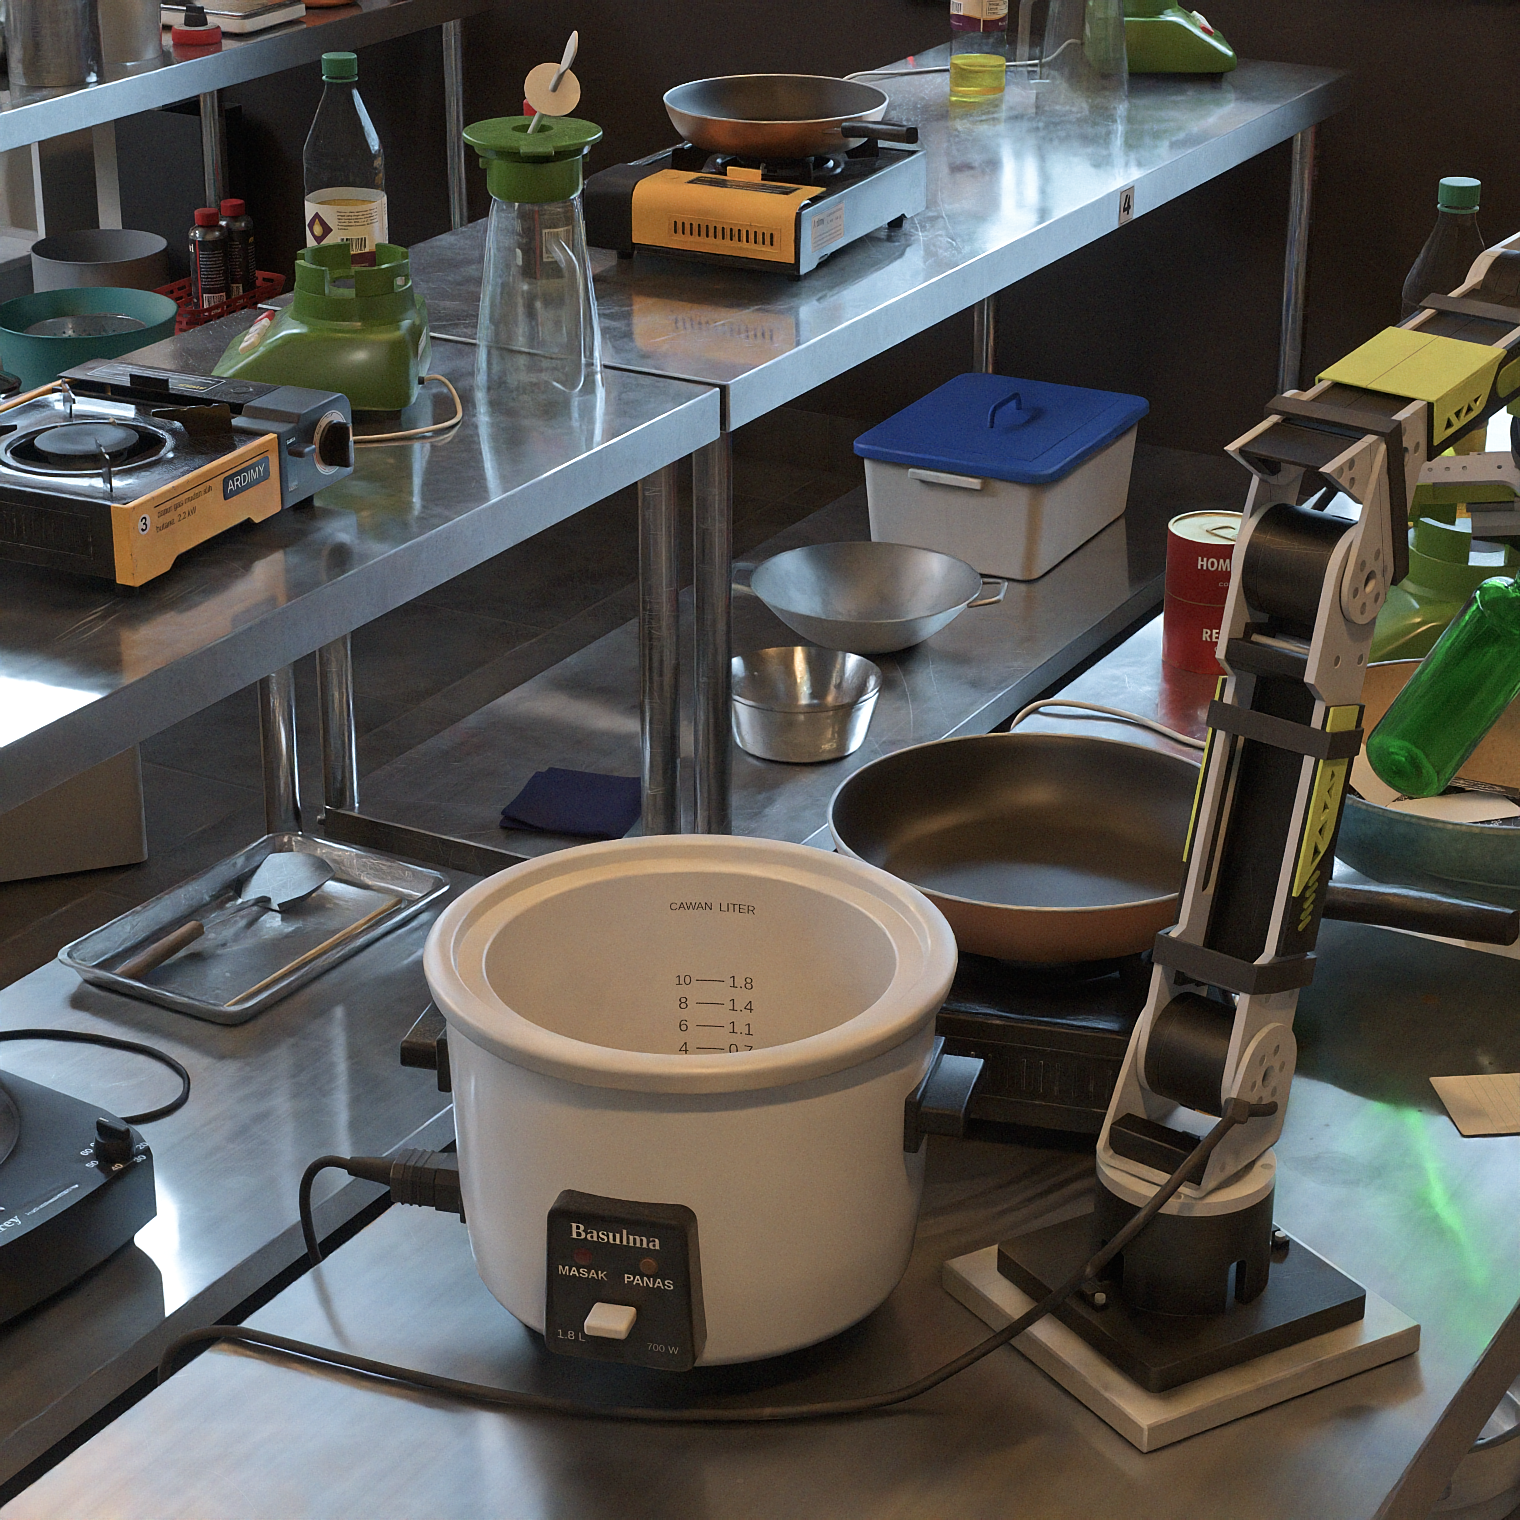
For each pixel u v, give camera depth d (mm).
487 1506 1653
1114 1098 1760
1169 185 4323
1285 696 1749
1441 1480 1746
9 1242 2832
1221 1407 1712
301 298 3282
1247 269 5193
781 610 4293
